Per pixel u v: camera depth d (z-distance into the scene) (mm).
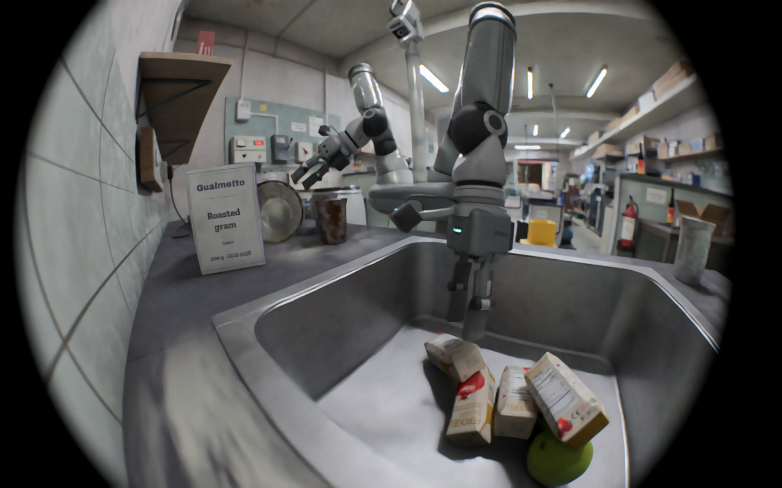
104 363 50
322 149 470
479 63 195
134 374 74
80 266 54
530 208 3322
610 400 129
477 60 198
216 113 1490
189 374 94
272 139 1963
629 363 137
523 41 1613
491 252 201
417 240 415
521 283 304
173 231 742
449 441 167
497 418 149
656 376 74
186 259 340
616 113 2317
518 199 7990
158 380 79
